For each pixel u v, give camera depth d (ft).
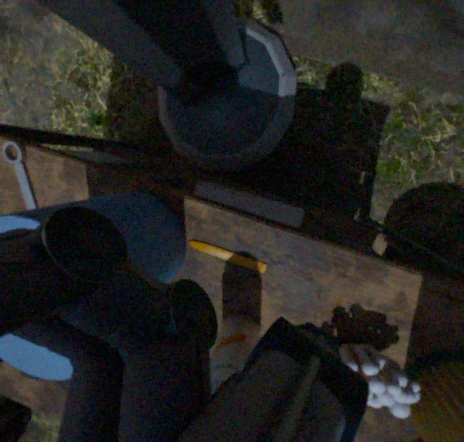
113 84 3.931
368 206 3.643
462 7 2.858
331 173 3.634
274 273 1.223
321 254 1.156
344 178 3.621
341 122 3.455
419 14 3.003
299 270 1.195
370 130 3.412
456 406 0.972
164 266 1.022
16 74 4.202
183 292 0.169
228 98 2.879
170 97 3.000
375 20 3.098
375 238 2.874
